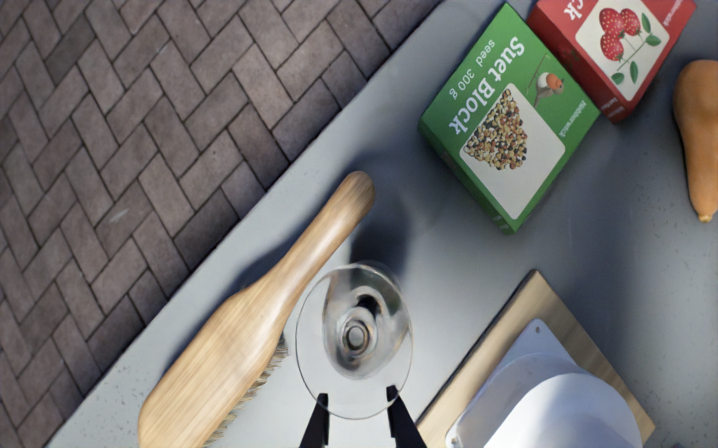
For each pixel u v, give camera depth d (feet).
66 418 4.290
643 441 1.223
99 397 1.407
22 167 4.446
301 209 1.378
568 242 1.310
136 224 4.307
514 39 1.232
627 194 1.301
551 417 0.998
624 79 1.203
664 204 1.290
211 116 4.287
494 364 1.268
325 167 1.377
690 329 1.268
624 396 1.234
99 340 4.293
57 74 4.456
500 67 1.232
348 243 1.362
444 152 1.266
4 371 4.372
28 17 4.523
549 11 1.229
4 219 4.444
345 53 4.207
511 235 1.324
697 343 1.264
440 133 1.239
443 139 1.238
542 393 1.018
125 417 1.396
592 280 1.300
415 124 1.360
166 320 1.398
